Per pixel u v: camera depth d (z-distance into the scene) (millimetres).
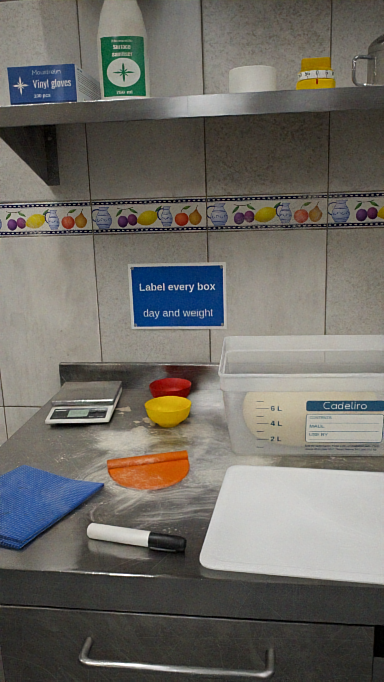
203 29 1193
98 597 704
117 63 1060
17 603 721
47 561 723
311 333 1315
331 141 1214
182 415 1116
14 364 1422
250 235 1280
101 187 1295
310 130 1214
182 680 721
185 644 707
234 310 1324
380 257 1258
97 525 765
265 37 1183
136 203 1294
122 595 699
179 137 1250
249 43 1189
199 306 1328
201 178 1264
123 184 1287
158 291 1331
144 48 1066
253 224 1274
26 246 1348
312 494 844
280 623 685
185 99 983
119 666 678
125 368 1355
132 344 1373
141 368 1350
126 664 678
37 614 724
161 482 902
